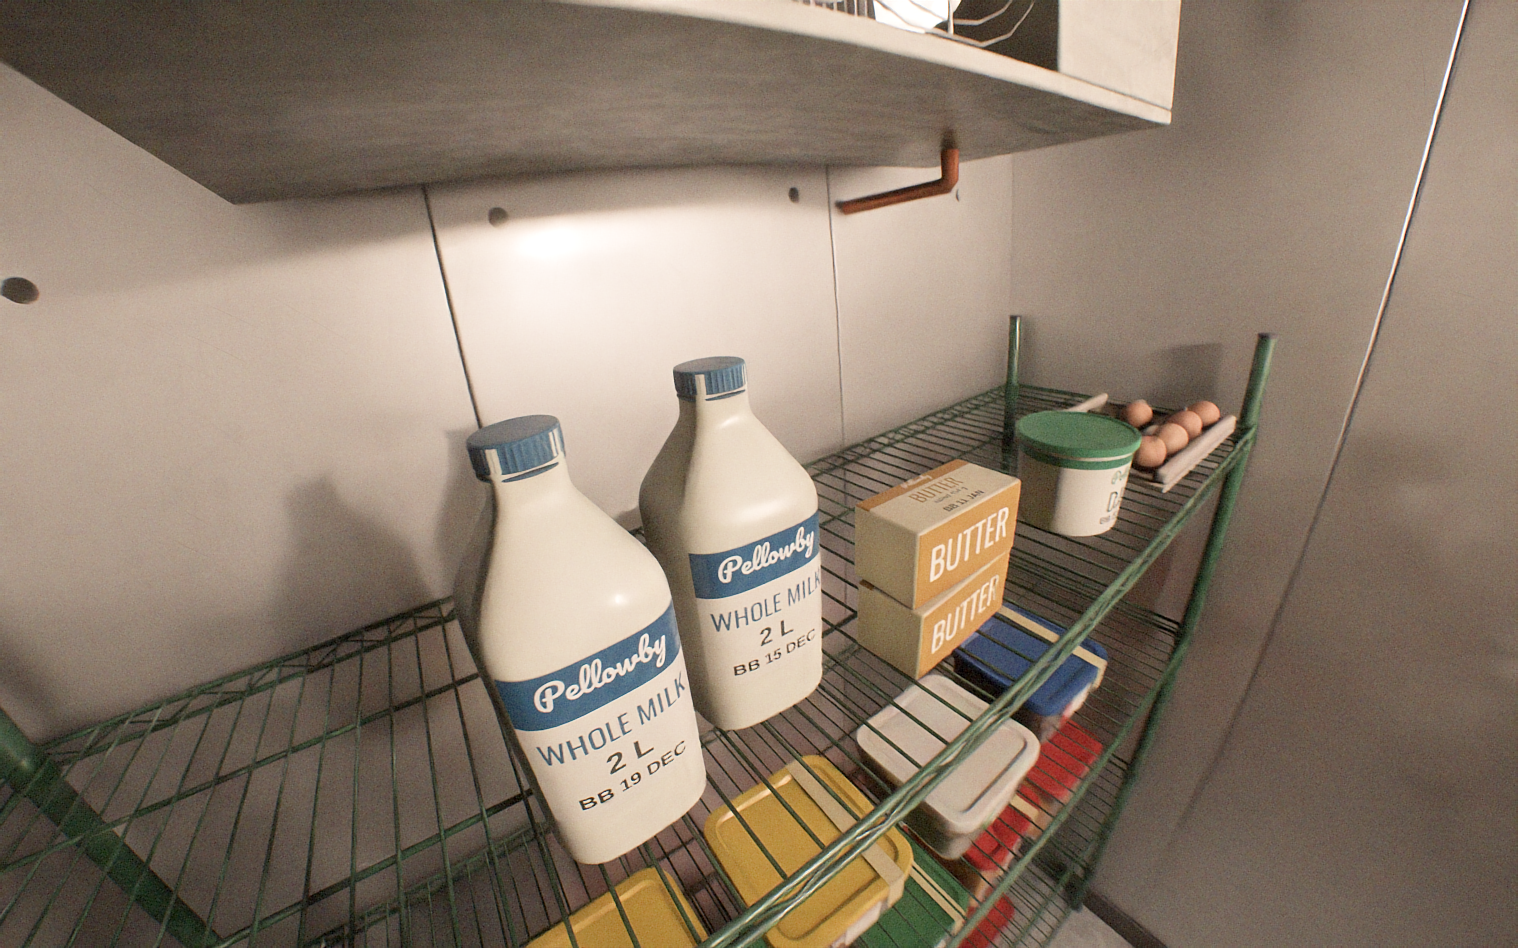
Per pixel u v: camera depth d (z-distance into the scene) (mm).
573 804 244
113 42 133
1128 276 825
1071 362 960
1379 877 689
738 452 306
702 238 632
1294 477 694
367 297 460
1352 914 729
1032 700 671
